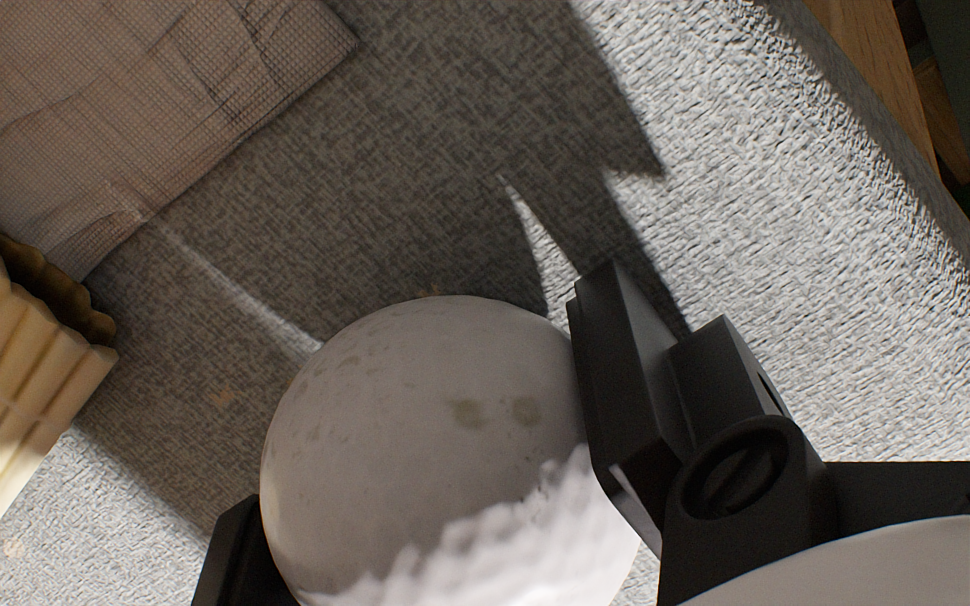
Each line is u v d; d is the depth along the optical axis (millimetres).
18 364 146
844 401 135
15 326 143
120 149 136
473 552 106
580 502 110
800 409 137
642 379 99
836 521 80
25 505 183
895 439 137
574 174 126
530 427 109
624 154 124
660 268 130
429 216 133
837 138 121
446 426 108
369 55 123
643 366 102
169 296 149
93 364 145
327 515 109
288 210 137
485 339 115
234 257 143
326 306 144
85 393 150
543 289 136
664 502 93
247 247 142
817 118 120
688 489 88
